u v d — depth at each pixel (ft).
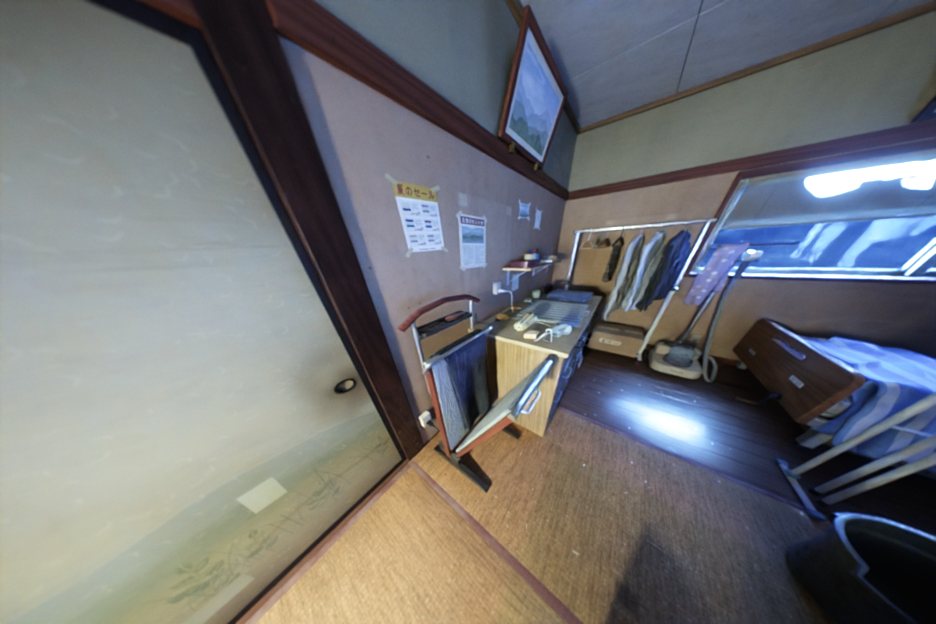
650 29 2.731
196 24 0.947
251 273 1.344
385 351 2.300
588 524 2.467
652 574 2.073
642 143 4.545
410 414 2.986
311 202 1.425
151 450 1.226
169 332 1.155
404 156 1.879
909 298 3.543
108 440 1.100
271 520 1.909
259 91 1.118
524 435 3.668
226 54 1.009
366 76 1.440
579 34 2.748
